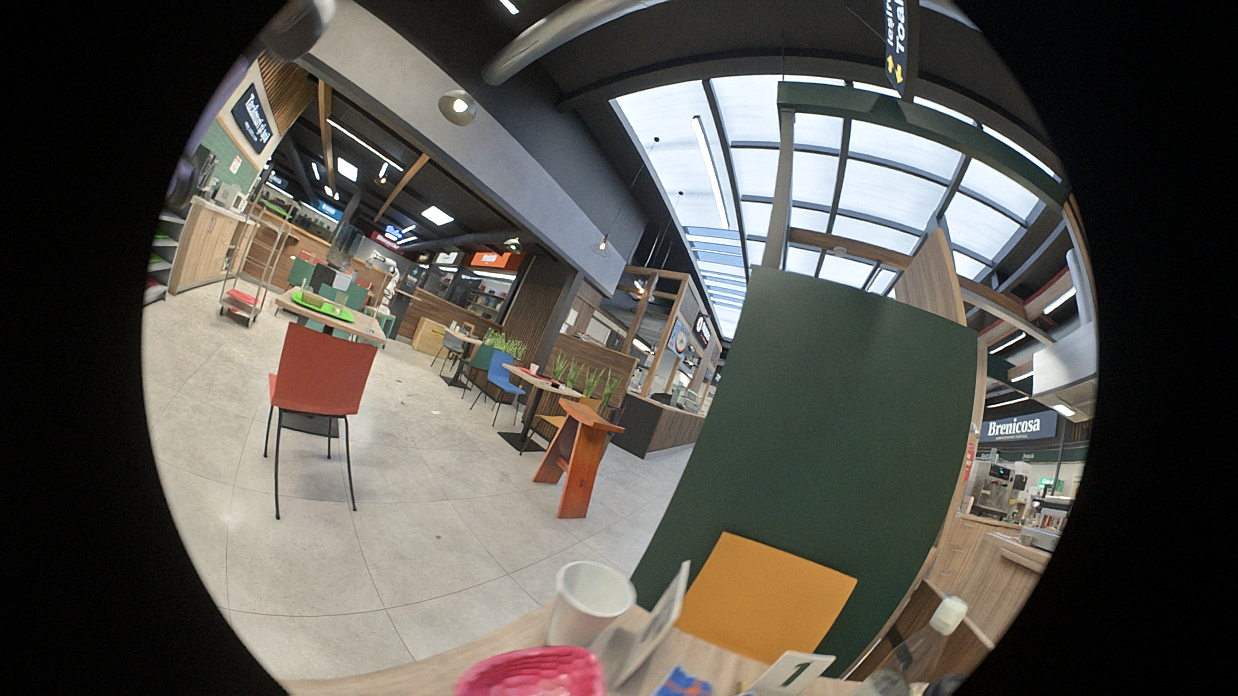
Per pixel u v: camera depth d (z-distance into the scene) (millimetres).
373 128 2402
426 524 937
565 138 3073
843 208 2827
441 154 1931
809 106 760
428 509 1047
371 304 3661
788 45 1172
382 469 1096
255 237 1388
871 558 344
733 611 428
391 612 402
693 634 423
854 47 790
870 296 529
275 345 1177
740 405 637
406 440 1540
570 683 124
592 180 3756
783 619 363
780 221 739
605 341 7278
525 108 2423
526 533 1277
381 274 3686
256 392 660
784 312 643
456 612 567
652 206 4854
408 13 726
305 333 489
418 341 4312
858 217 2672
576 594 232
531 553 1123
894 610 232
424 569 680
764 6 880
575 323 6153
